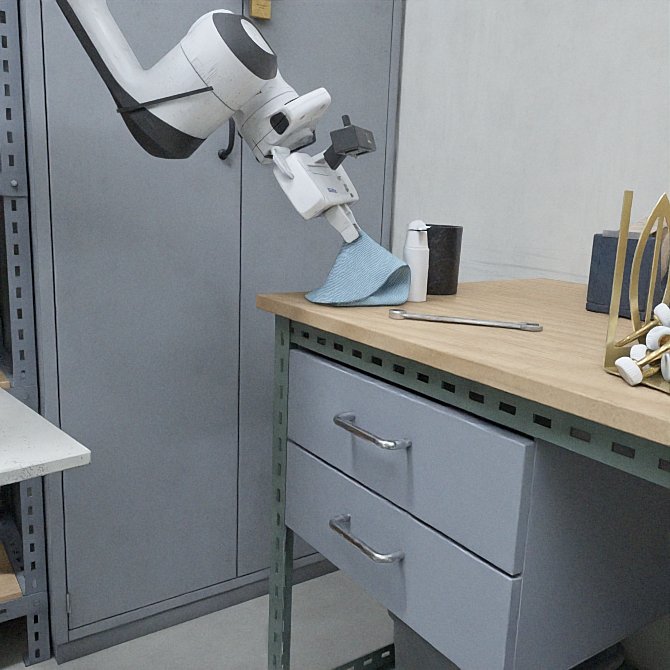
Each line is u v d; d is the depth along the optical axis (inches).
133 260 50.60
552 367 23.32
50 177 46.39
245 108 32.63
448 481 26.41
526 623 25.05
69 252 47.96
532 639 25.46
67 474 50.82
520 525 23.81
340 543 33.15
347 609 62.17
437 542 27.24
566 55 47.25
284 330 36.29
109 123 47.86
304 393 34.81
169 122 30.07
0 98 45.09
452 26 55.84
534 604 25.11
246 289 56.33
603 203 45.81
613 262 33.98
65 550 52.07
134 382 52.41
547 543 24.86
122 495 53.58
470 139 55.21
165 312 52.76
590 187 46.52
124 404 52.29
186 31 49.67
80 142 47.02
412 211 61.71
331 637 58.19
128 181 49.33
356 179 60.43
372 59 59.04
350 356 31.69
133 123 30.16
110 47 29.67
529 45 49.73
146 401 53.24
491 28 52.51
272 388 59.56
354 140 31.15
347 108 58.54
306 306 33.65
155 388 53.46
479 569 25.40
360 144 31.55
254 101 32.46
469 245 56.24
